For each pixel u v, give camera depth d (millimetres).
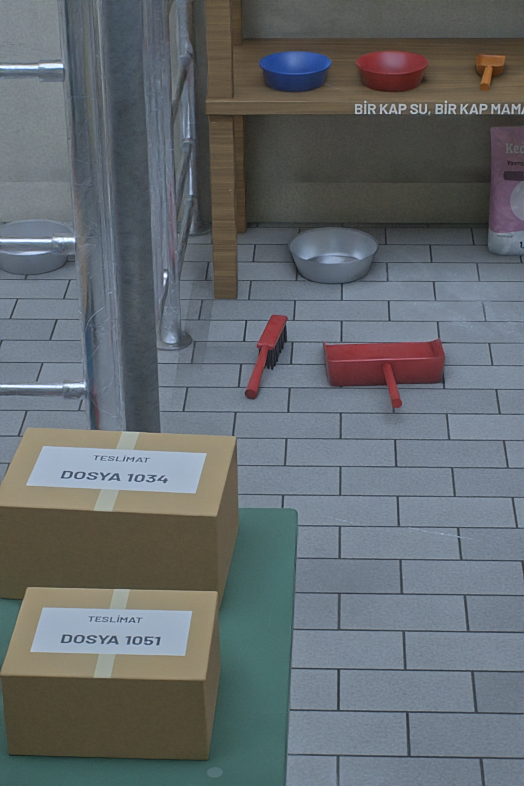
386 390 3482
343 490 3156
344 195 4193
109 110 1662
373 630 2786
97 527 1568
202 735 1403
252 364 3589
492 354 3610
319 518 3076
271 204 4212
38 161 4188
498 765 2500
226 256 3814
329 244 4051
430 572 2925
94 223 2464
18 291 3914
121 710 1396
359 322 3750
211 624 1440
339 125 4113
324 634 2779
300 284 3922
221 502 1575
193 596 1475
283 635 1561
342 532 3036
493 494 3136
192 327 3742
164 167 3456
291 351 3637
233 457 1649
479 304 3818
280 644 1549
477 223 4207
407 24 3994
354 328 3725
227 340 3686
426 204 4194
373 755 2523
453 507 3100
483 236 4139
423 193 4181
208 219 4237
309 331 3716
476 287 3893
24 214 4253
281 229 4194
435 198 4186
